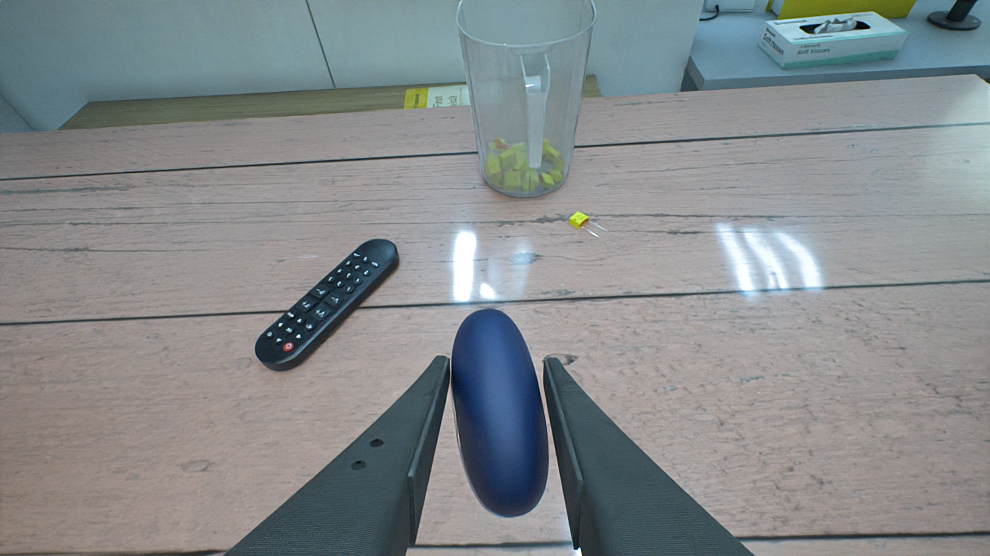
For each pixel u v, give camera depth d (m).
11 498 0.388
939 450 0.368
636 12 0.931
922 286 0.472
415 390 0.123
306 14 0.940
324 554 0.066
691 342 0.446
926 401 0.395
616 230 0.551
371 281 0.497
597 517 0.076
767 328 0.451
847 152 0.621
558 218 0.571
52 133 0.783
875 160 0.607
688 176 0.608
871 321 0.449
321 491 0.080
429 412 0.112
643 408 0.406
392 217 0.591
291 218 0.601
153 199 0.646
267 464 0.393
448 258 0.538
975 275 0.477
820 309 0.461
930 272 0.483
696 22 0.944
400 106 0.987
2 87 1.066
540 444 0.129
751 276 0.494
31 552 0.360
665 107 0.721
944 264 0.489
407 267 0.532
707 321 0.460
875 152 0.617
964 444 0.370
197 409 0.431
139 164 0.706
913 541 0.330
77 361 0.475
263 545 0.068
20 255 0.586
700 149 0.645
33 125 1.141
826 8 1.042
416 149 0.687
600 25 0.950
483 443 0.126
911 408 0.391
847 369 0.418
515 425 0.126
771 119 0.682
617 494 0.080
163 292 0.530
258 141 0.728
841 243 0.516
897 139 0.633
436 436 0.119
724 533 0.071
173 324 0.499
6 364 0.478
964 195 0.554
